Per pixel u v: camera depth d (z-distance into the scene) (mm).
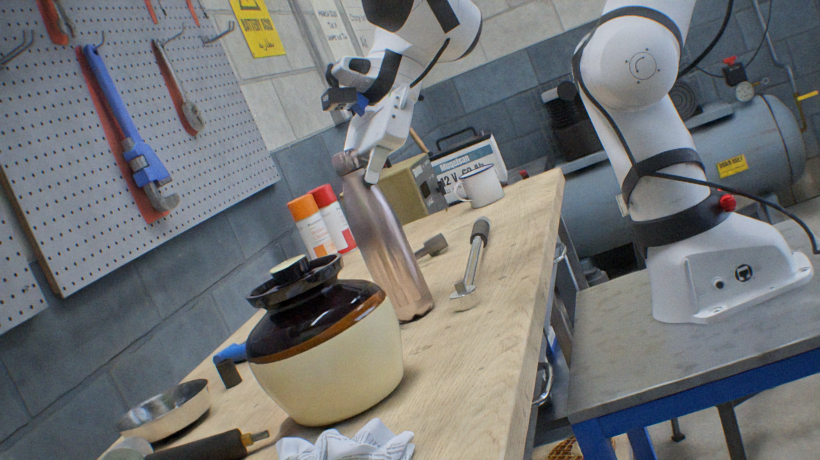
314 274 889
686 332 1039
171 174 1610
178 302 1536
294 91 2460
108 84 1440
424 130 3871
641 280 1304
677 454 2320
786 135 3479
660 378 946
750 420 2321
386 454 710
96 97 1441
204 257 1677
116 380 1294
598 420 959
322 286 907
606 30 958
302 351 869
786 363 899
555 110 3781
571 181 3762
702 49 3876
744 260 1038
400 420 855
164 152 1611
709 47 981
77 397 1195
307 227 1960
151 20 1719
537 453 2132
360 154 1198
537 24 3972
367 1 1084
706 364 930
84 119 1388
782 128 3480
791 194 4012
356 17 3385
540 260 1245
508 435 725
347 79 1192
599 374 1028
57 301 1221
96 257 1308
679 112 3597
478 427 760
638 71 924
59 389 1164
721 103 3685
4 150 1170
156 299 1472
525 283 1157
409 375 981
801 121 3896
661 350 1019
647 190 1041
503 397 803
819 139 3906
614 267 4276
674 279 1060
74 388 1195
